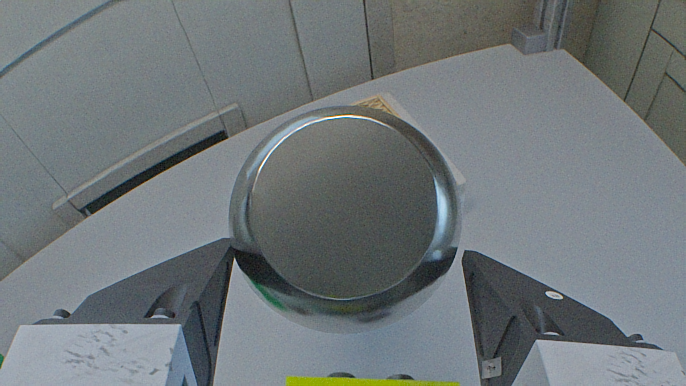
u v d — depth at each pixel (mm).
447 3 655
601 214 480
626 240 468
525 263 467
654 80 725
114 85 560
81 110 565
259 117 764
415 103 547
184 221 518
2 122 491
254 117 759
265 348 461
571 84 549
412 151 98
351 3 601
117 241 520
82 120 582
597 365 102
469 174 505
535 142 516
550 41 553
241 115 726
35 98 495
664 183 490
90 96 553
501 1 676
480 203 492
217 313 137
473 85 553
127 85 573
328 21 620
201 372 117
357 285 105
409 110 543
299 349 458
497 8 691
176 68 592
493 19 716
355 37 670
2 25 352
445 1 649
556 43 566
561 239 473
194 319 110
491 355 133
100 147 648
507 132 523
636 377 102
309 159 97
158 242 512
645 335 436
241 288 483
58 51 452
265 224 100
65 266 519
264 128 553
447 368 441
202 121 700
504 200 492
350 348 454
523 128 524
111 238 523
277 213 100
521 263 468
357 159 98
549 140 516
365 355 451
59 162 624
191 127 699
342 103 556
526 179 499
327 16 610
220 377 456
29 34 392
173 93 632
